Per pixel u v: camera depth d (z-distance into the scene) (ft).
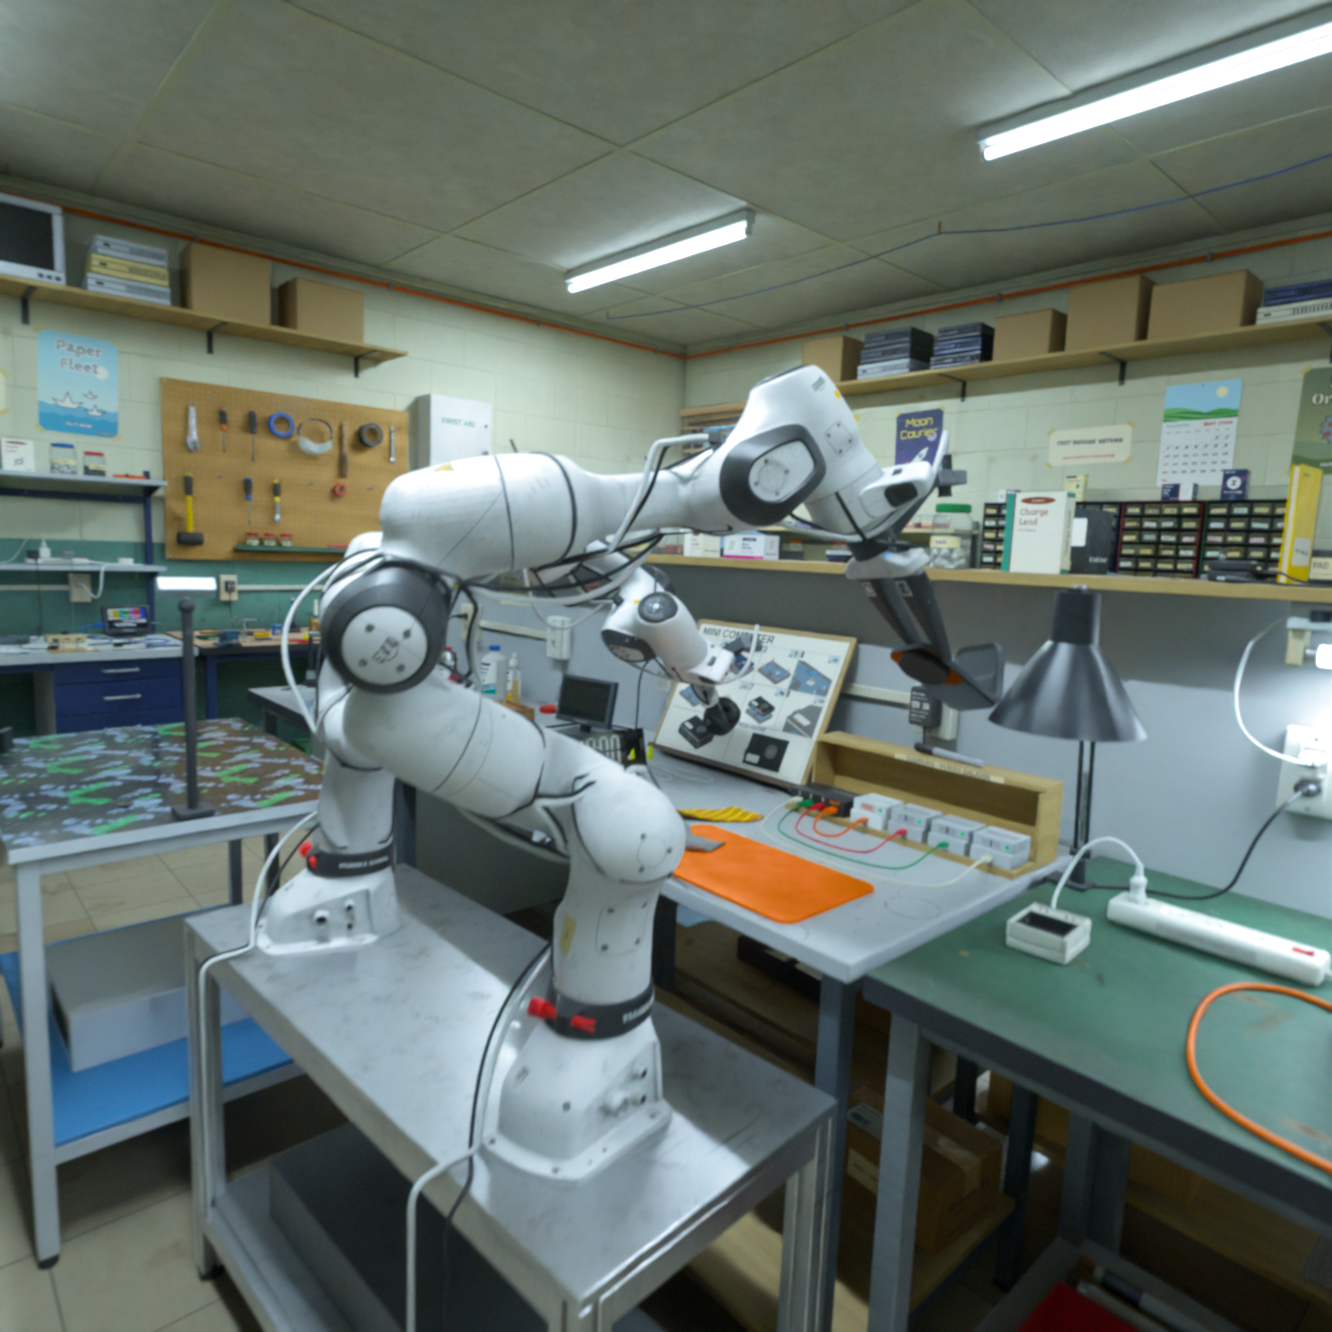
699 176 10.325
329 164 10.402
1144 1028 2.923
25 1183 5.529
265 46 7.926
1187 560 11.994
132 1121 5.105
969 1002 3.049
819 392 2.873
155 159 10.457
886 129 9.007
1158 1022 2.966
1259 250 11.250
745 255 13.026
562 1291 2.458
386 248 13.357
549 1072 2.993
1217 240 11.503
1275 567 11.221
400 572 2.454
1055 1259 4.590
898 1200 3.306
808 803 5.082
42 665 10.345
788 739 5.707
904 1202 3.299
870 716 5.696
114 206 11.838
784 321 16.666
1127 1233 5.478
